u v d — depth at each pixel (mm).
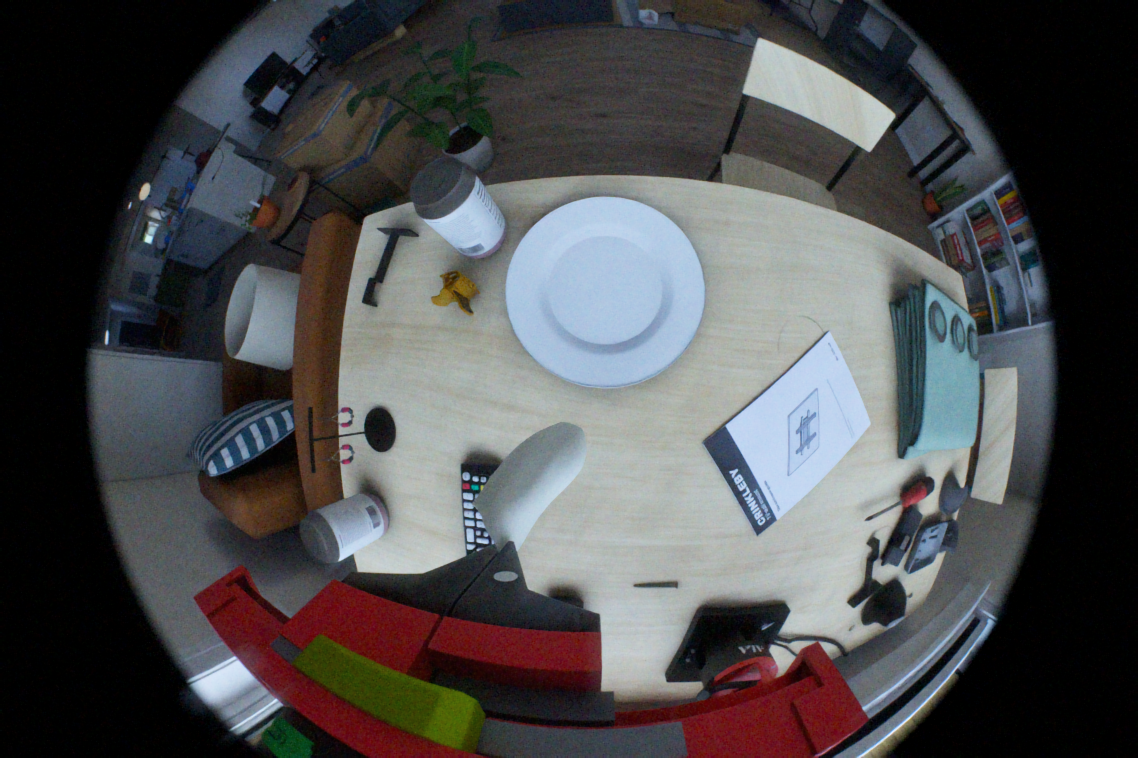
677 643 284
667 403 300
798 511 273
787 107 359
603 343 305
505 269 327
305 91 1728
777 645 252
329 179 914
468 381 328
